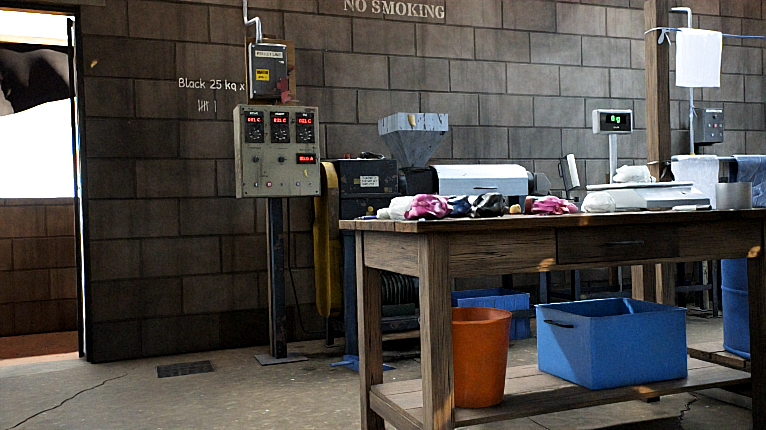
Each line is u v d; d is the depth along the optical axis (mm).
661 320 2248
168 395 3054
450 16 4598
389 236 2055
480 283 4680
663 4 2878
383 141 4096
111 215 3813
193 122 3977
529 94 4831
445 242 1790
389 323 3736
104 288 3800
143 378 3392
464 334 1970
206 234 4003
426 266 1782
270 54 3633
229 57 4054
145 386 3231
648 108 2919
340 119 4309
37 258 4840
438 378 1782
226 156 4046
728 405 2683
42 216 4851
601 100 5059
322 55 4272
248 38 3695
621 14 5126
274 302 3707
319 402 2859
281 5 4171
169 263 3925
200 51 3993
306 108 3620
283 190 3573
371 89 4393
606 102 5075
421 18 4519
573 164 4575
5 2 3695
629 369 2199
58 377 3484
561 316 2294
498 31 4736
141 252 3875
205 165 4001
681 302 4976
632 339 2204
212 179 4015
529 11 4829
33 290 4831
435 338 1779
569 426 2466
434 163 4552
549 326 2363
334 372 3379
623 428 2433
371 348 2299
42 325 4851
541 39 4866
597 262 1981
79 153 3904
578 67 4988
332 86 4292
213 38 4021
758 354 2245
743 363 2602
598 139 5049
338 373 3355
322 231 3776
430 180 3977
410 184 3930
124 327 3837
